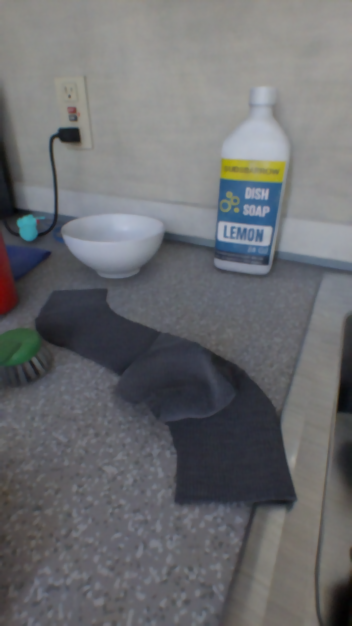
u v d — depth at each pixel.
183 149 0.532
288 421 0.241
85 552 0.170
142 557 0.168
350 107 0.410
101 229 0.521
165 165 0.560
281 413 0.251
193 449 0.220
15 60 0.598
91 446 0.225
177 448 0.222
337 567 0.306
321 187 0.467
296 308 0.396
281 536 0.175
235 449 0.220
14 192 0.746
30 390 0.271
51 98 0.601
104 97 0.553
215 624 0.146
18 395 0.266
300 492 0.196
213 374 0.245
